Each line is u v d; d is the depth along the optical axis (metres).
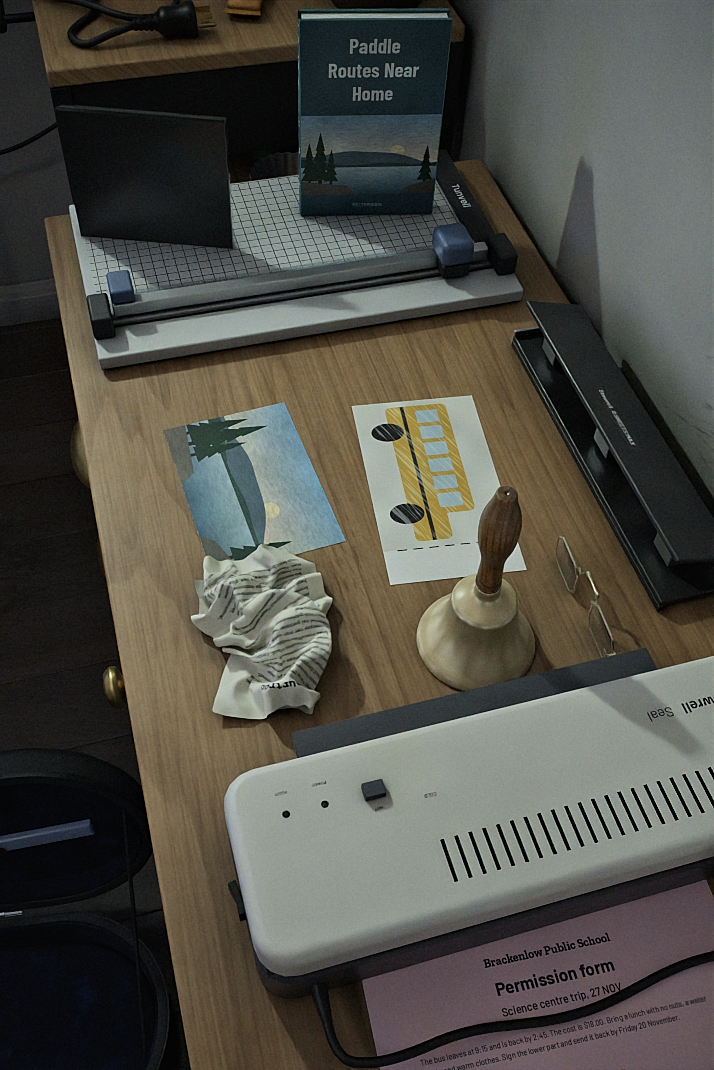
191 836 0.641
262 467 0.825
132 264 0.948
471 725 0.613
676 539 0.729
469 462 0.836
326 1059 0.567
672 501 0.756
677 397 0.843
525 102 1.007
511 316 0.947
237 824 0.573
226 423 0.853
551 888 0.559
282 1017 0.579
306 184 0.973
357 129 0.933
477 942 0.594
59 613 1.611
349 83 0.899
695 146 0.751
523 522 0.801
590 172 0.909
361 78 0.896
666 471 0.778
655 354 0.863
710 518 0.757
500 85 1.055
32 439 1.829
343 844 0.567
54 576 1.653
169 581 0.756
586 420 0.853
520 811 0.582
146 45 1.023
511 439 0.854
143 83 1.026
